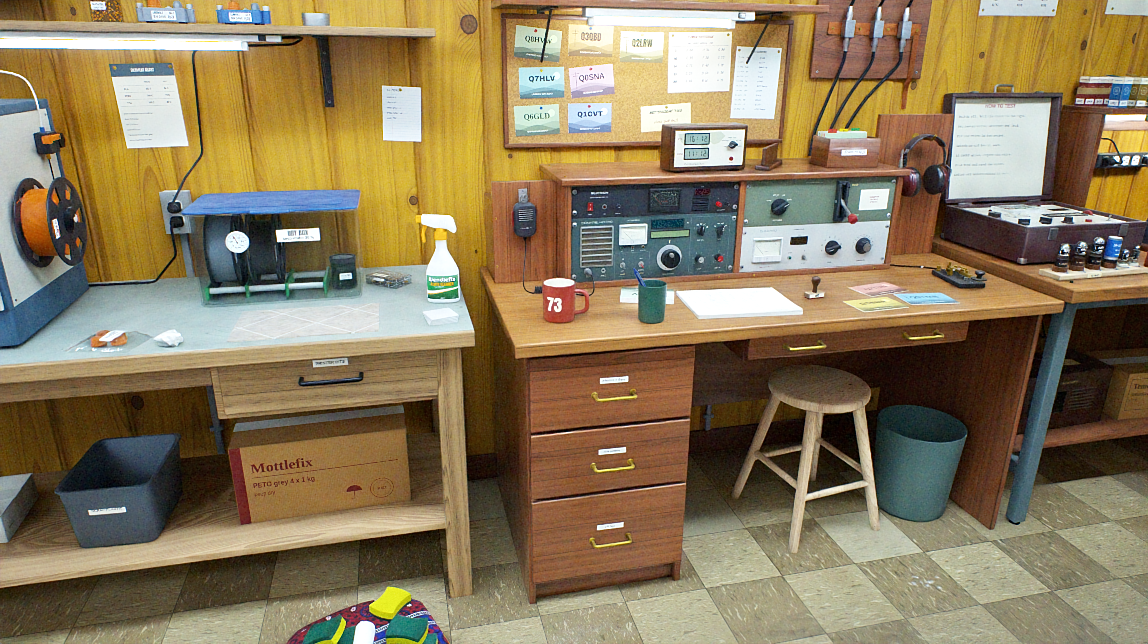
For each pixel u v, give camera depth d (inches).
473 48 83.01
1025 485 89.78
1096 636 74.29
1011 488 99.76
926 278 87.50
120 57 75.24
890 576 82.57
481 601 78.11
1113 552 87.01
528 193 81.26
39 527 75.07
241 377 65.53
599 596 79.03
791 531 86.11
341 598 78.32
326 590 79.46
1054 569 84.00
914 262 94.30
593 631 74.22
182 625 74.40
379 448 77.20
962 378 93.42
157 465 80.15
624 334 68.91
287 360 64.80
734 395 103.27
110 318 70.36
